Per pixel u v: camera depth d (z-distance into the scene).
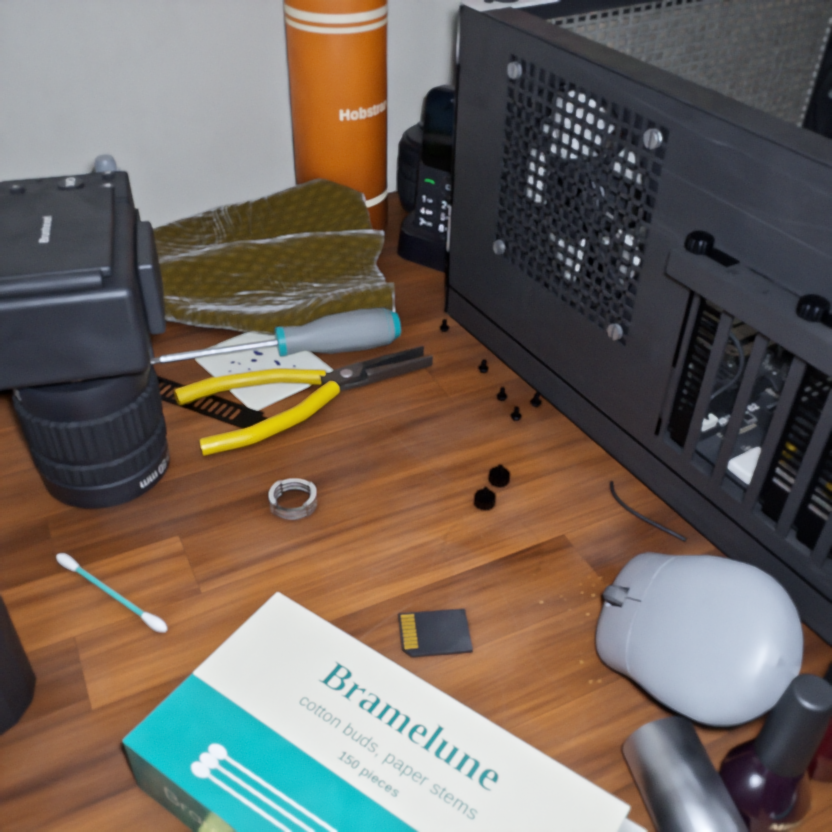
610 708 0.383
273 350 0.584
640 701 0.386
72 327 0.380
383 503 0.477
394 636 0.410
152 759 0.324
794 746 0.309
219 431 0.520
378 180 0.672
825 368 0.342
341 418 0.531
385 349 0.588
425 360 0.568
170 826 0.340
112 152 0.664
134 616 0.416
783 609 0.318
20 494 0.476
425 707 0.343
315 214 0.662
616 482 0.493
